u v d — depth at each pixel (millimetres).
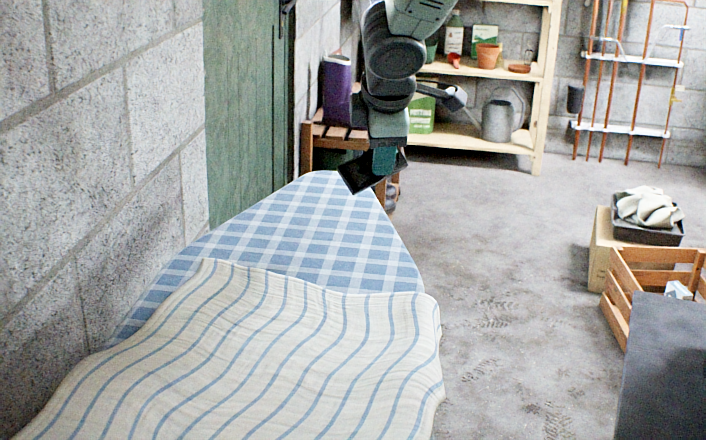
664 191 3817
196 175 1563
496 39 3972
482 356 2423
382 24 857
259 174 2261
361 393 830
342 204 1307
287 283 1048
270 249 1143
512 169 4008
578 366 2382
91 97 1051
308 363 879
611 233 2842
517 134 4141
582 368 2372
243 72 1973
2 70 818
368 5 3249
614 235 2788
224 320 956
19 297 902
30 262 923
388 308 998
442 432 2076
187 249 1132
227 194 1936
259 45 2109
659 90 4041
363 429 776
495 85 4161
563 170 4030
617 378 2325
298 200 1316
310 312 983
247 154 2099
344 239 1184
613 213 2852
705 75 3970
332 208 1290
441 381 900
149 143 1286
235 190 2009
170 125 1380
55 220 980
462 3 4000
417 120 4039
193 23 1449
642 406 776
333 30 3171
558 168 4055
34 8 870
